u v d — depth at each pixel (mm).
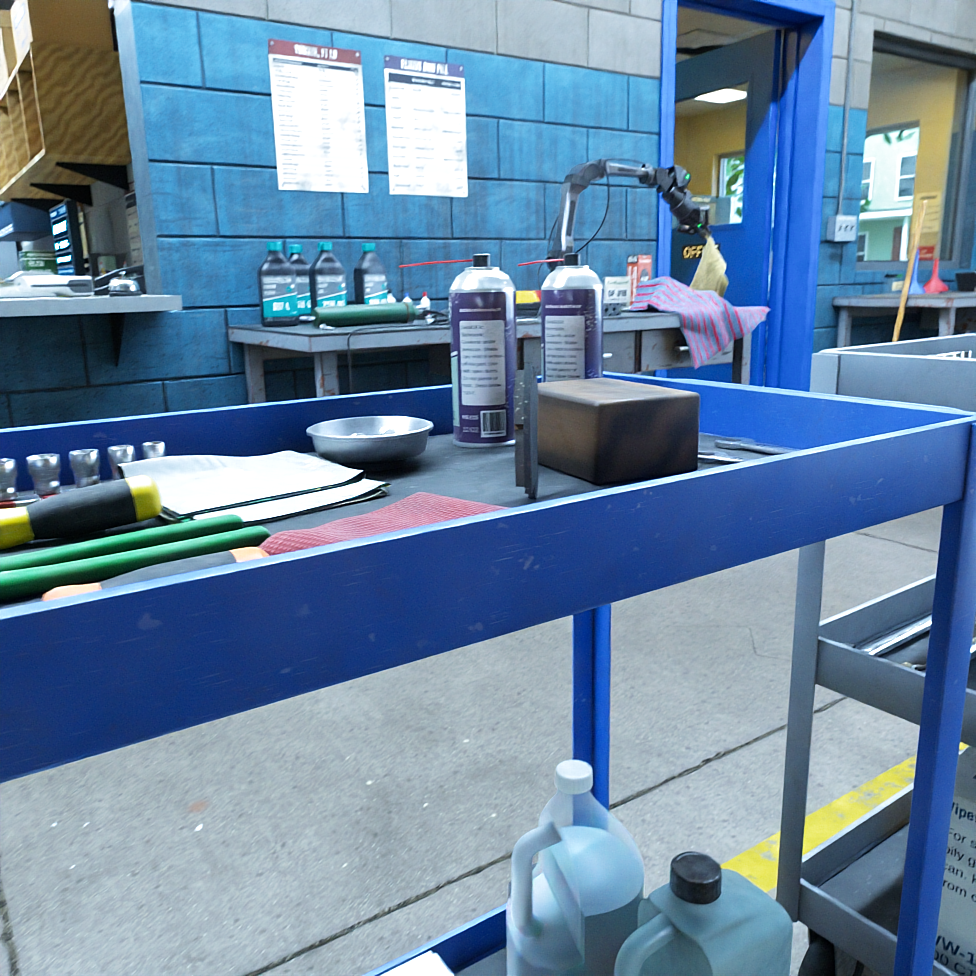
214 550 505
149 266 2573
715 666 2257
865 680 1005
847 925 1081
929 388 890
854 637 1142
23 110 3146
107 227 3663
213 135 2489
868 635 1163
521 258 3166
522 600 423
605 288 3069
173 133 2428
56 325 2353
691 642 2407
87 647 311
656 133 3419
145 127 2386
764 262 4228
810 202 4016
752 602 2690
